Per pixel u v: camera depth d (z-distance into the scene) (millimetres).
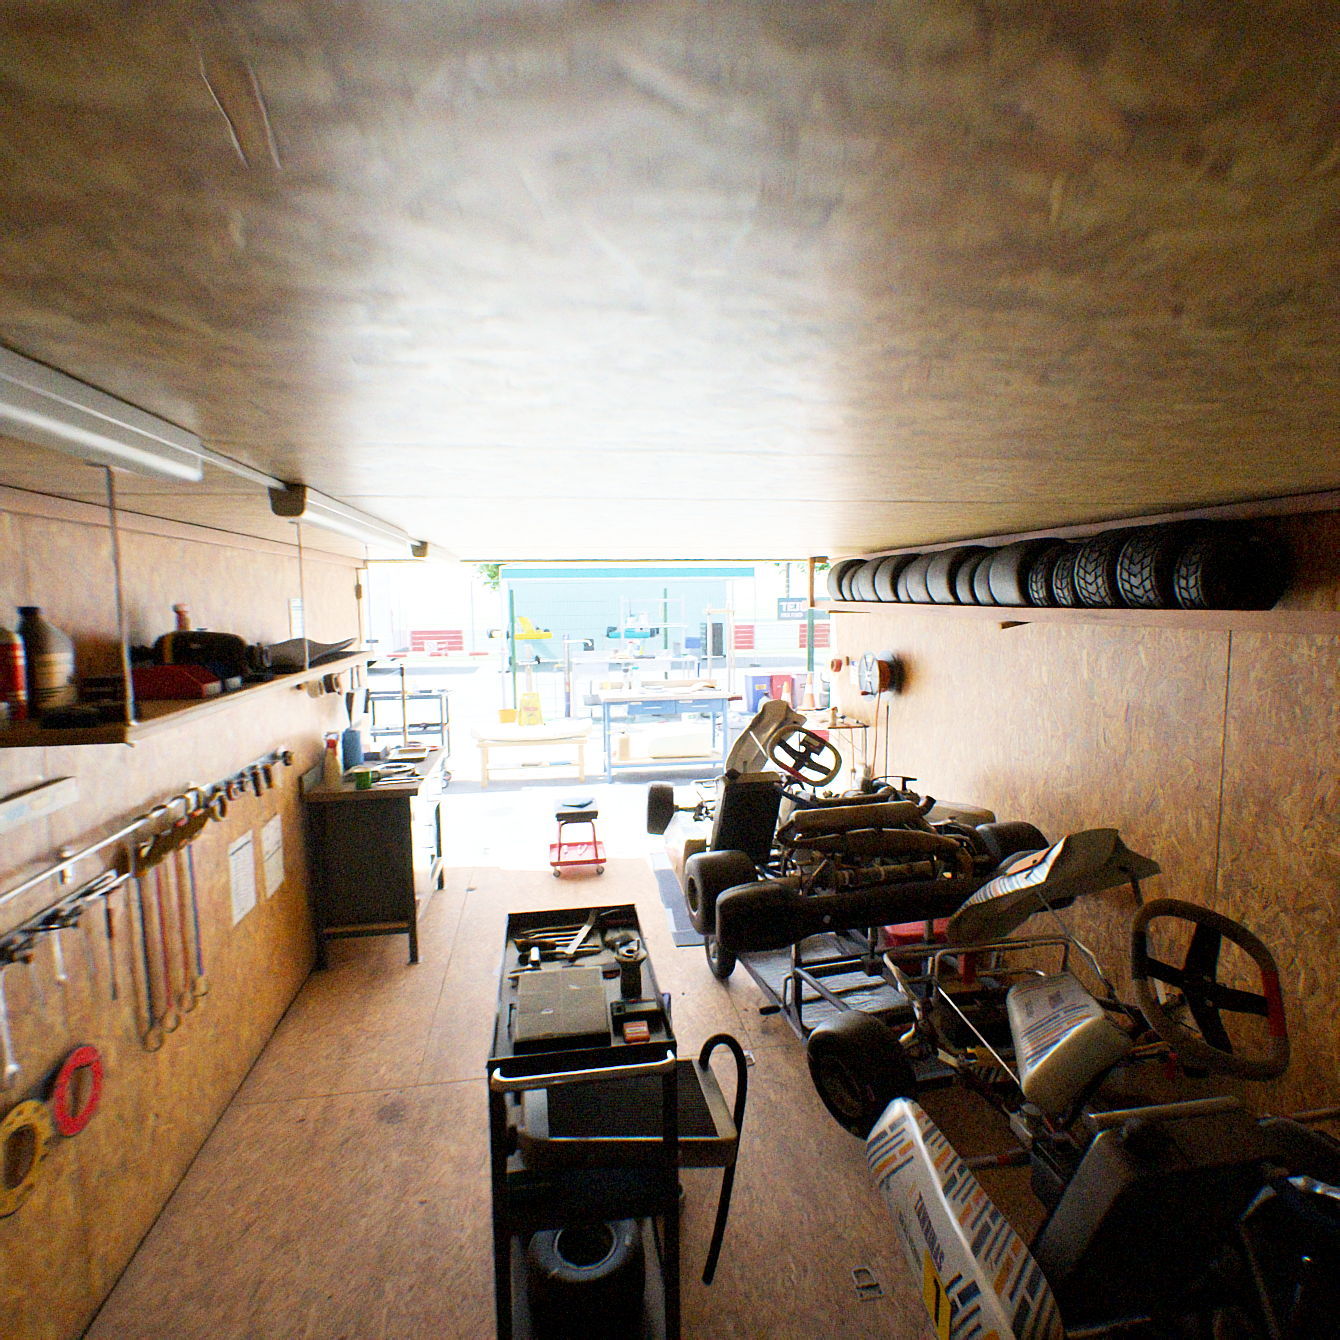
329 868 3593
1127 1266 1101
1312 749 1983
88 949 1878
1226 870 2243
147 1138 2123
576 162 424
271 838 3110
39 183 439
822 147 412
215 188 446
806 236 514
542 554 4321
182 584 2412
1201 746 2317
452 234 506
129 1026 2049
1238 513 2120
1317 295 627
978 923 2236
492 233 505
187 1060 2363
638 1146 1558
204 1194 2246
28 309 630
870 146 412
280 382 850
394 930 3635
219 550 2691
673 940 3865
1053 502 2074
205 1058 2483
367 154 414
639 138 402
